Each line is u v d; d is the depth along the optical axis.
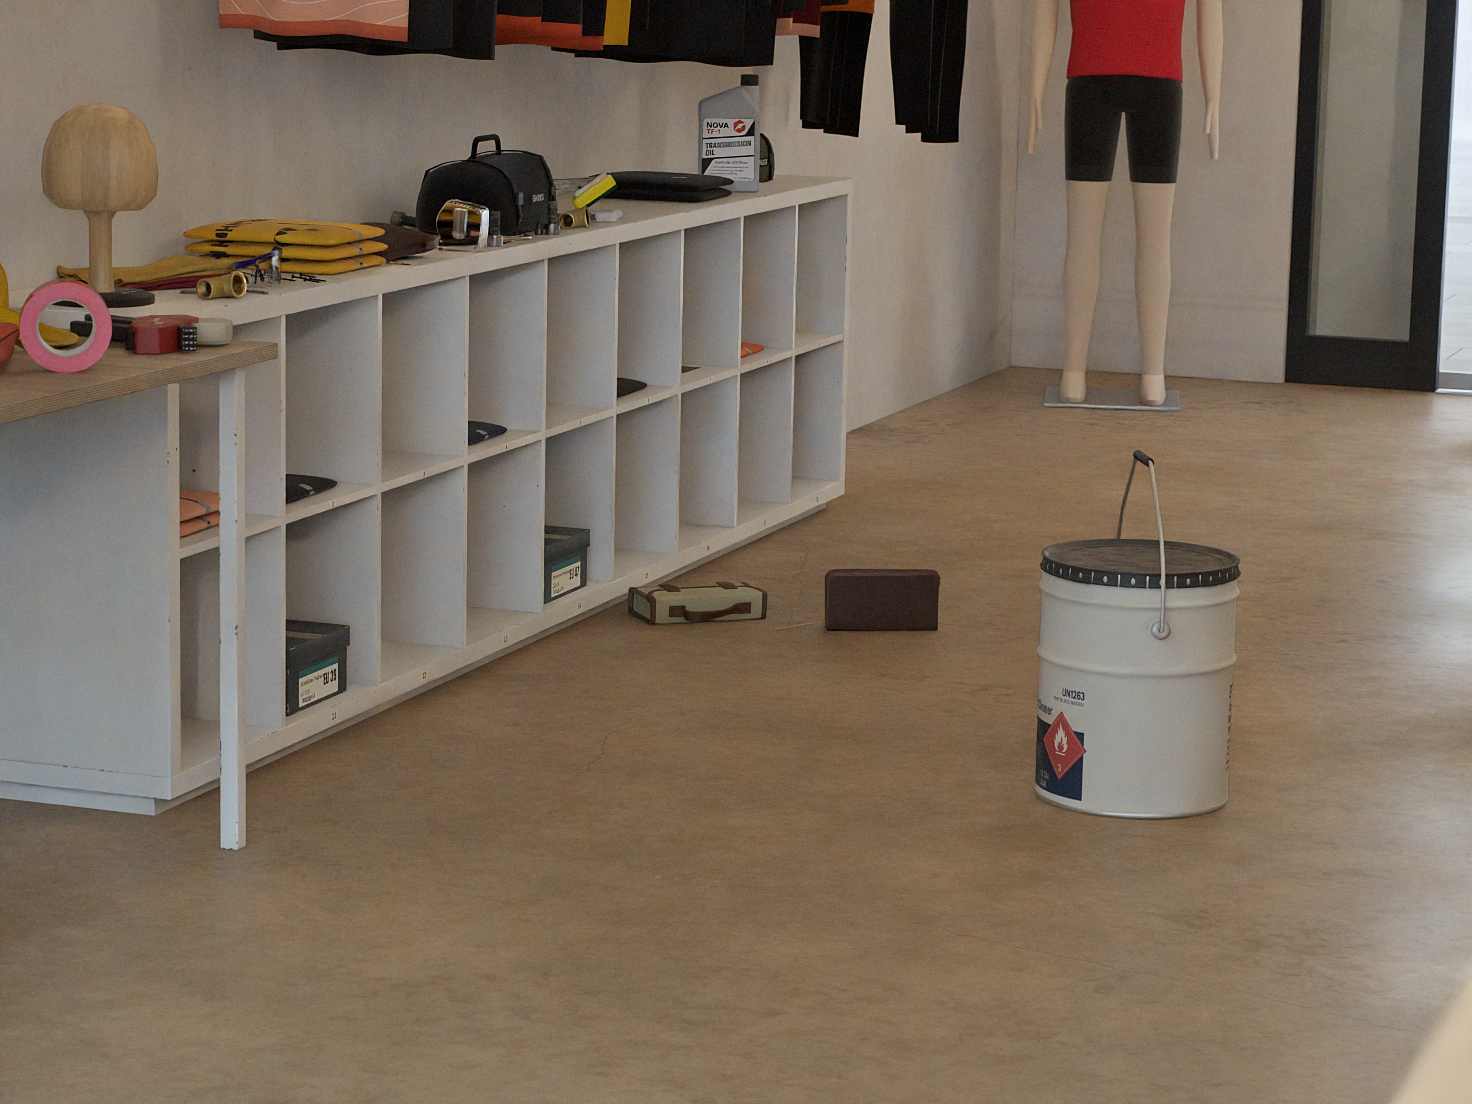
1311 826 5.984
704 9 7.651
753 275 8.566
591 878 5.573
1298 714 6.813
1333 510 9.133
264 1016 4.858
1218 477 9.621
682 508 8.315
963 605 7.797
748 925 5.337
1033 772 6.314
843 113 9.456
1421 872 5.712
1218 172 11.510
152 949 5.152
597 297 7.502
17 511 5.866
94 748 5.886
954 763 6.367
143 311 5.789
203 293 5.983
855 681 7.017
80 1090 4.544
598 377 7.529
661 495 7.925
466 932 5.270
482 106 7.770
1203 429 10.498
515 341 7.173
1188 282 11.597
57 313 5.785
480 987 5.007
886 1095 4.592
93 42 6.232
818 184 8.650
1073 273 10.979
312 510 6.258
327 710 6.368
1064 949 5.250
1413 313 11.404
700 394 8.258
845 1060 4.727
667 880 5.571
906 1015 4.923
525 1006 4.926
